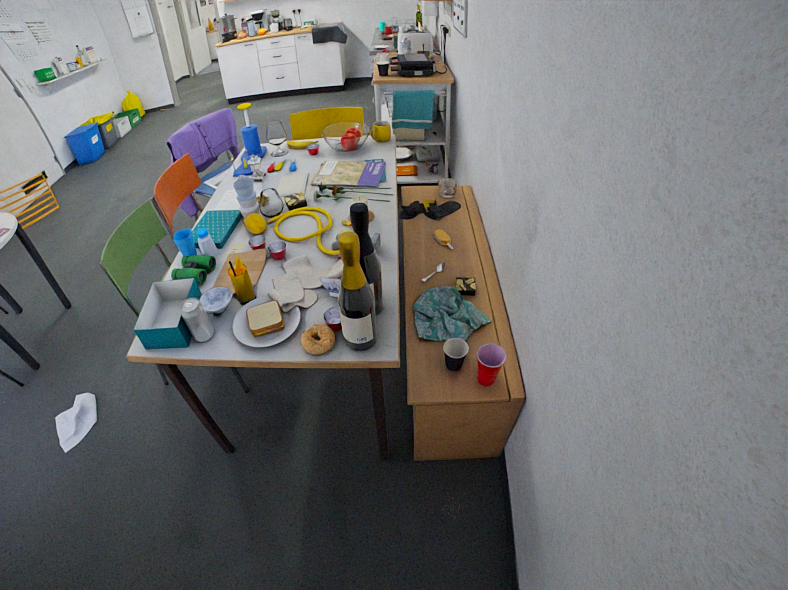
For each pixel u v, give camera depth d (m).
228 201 1.655
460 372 1.331
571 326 0.901
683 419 0.453
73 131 4.075
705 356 0.417
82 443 1.618
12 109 3.362
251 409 1.784
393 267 1.290
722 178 0.375
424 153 3.102
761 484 0.328
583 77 0.715
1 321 2.274
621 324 0.660
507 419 1.339
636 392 0.594
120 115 5.124
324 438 1.672
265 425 1.724
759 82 0.324
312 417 1.748
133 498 1.440
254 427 1.717
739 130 0.345
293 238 1.405
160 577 1.208
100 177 3.864
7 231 1.720
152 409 1.780
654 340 0.547
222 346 1.094
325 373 1.915
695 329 0.441
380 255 1.336
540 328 1.131
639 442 0.566
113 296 2.390
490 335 1.433
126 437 1.660
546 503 0.986
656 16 0.450
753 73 0.329
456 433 1.407
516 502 1.283
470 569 1.238
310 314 1.165
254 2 4.446
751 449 0.338
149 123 5.039
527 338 1.259
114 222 3.082
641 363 0.584
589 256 0.794
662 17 0.440
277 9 4.538
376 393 1.233
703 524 0.394
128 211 3.188
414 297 1.589
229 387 1.873
